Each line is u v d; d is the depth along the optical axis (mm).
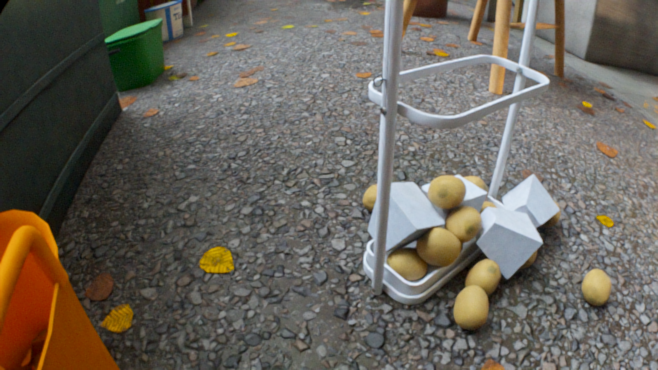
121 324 399
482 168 668
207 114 826
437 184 430
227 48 1280
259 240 520
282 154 685
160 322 410
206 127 775
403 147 710
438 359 393
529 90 344
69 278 446
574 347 395
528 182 503
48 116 484
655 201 627
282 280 470
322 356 394
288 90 918
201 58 1203
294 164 661
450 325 425
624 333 403
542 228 552
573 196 619
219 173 641
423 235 429
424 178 637
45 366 150
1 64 310
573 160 715
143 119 832
